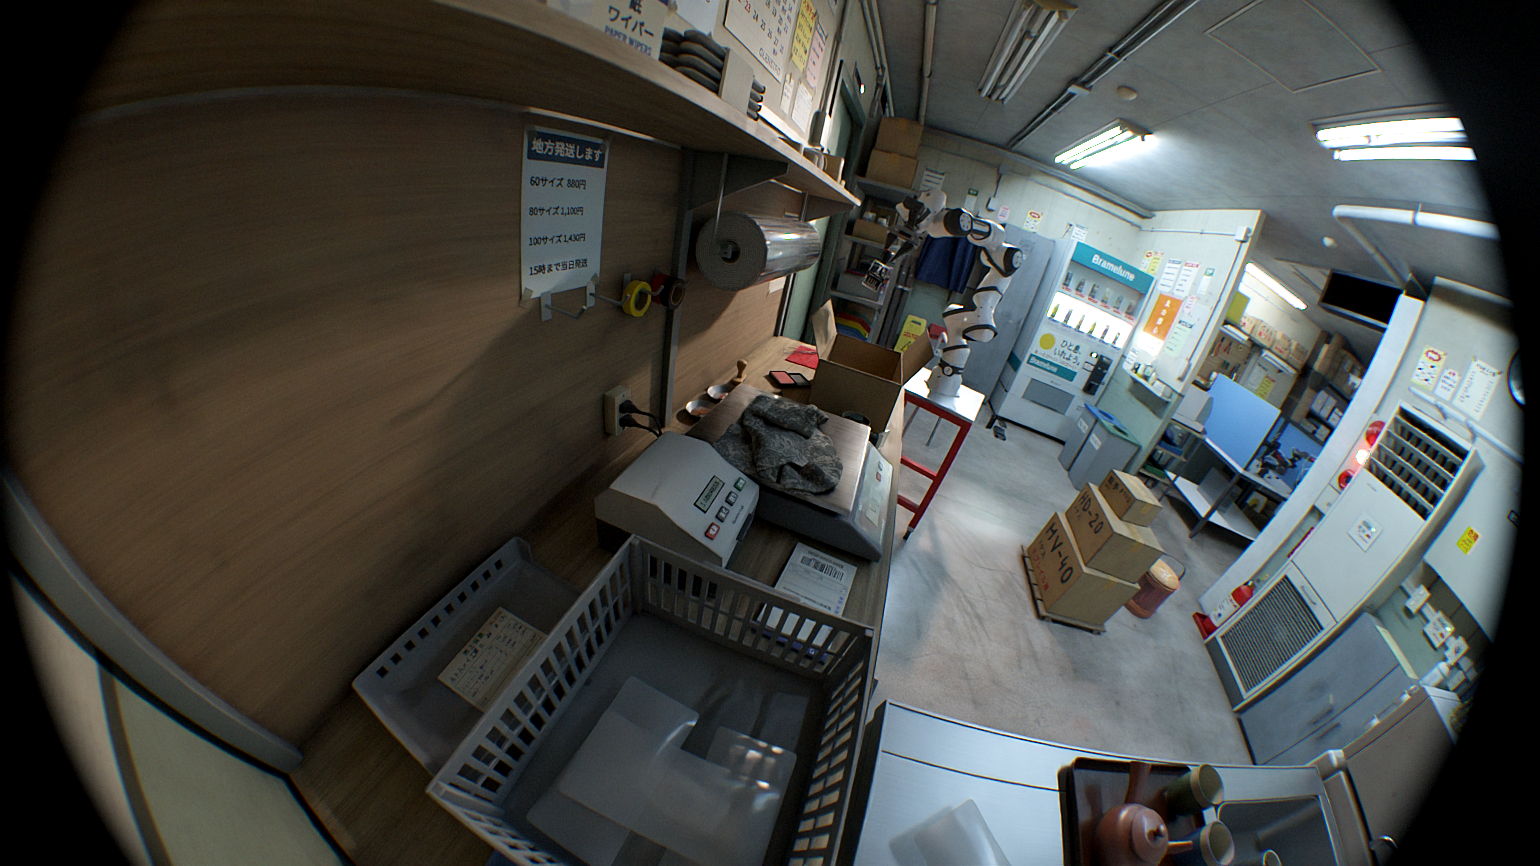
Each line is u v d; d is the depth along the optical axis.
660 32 0.243
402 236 0.261
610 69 0.196
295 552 0.227
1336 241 0.822
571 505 0.656
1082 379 3.036
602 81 0.223
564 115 0.375
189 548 0.128
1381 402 0.643
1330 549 0.777
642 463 0.561
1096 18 0.775
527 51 0.155
